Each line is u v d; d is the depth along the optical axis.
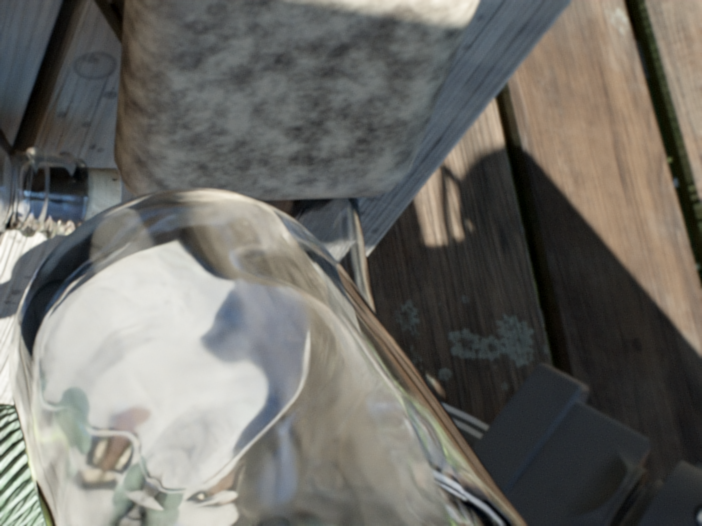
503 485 0.656
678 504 0.633
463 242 0.897
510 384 0.860
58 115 0.346
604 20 1.026
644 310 0.919
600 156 0.966
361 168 0.295
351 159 0.292
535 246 0.921
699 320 0.929
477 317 0.875
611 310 0.911
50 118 0.348
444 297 0.874
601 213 0.944
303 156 0.290
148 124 0.277
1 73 0.329
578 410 0.689
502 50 0.339
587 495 0.657
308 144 0.286
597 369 0.887
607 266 0.926
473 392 0.850
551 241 0.921
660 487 0.658
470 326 0.870
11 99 0.339
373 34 0.257
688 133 1.000
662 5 1.050
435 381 0.845
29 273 0.412
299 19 0.251
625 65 1.012
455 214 0.905
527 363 0.871
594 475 0.665
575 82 0.990
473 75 0.347
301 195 0.304
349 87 0.270
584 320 0.901
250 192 0.300
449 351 0.858
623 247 0.937
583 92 0.988
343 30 0.255
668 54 1.029
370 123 0.281
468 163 0.927
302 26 0.253
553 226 0.927
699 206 0.974
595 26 1.020
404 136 0.287
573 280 0.912
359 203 0.395
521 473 0.663
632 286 0.925
